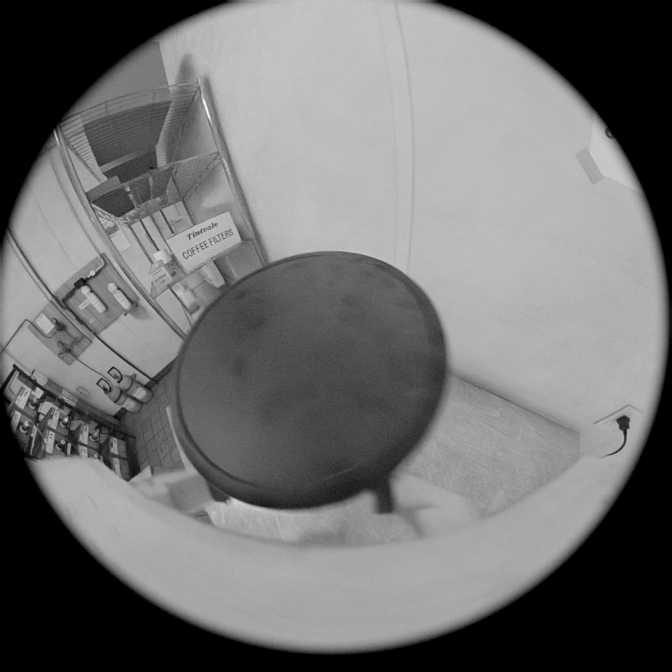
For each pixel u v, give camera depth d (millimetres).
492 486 213
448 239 248
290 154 309
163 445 1080
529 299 202
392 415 52
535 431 252
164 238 1300
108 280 980
